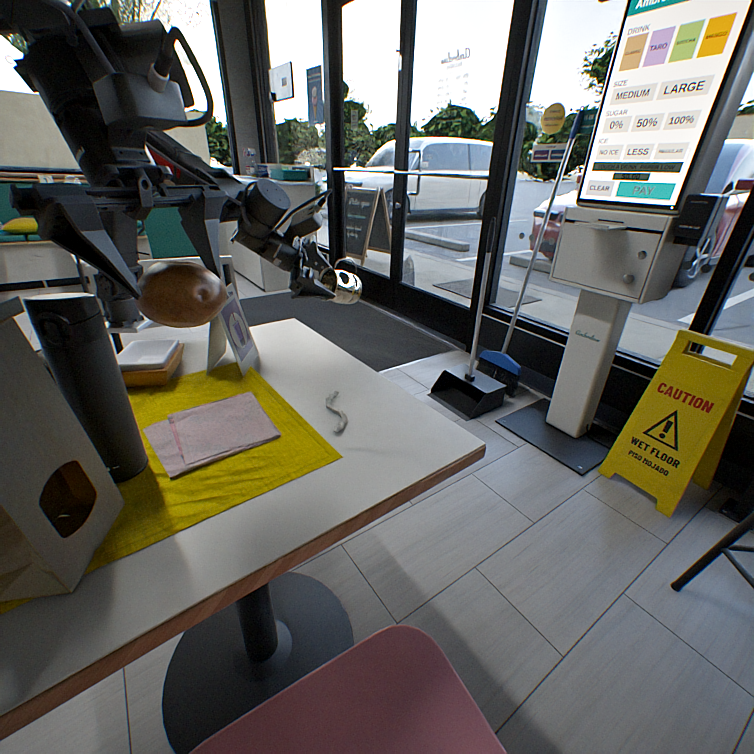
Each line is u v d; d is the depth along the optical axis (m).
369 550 1.266
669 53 1.184
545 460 1.686
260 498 0.475
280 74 3.644
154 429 0.583
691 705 0.933
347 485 0.499
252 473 0.511
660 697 0.943
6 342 0.336
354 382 0.734
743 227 1.380
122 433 0.467
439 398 2.103
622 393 1.838
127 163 0.329
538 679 0.962
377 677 0.559
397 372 2.361
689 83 1.162
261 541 0.421
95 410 0.438
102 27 0.345
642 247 1.317
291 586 1.131
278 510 0.459
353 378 0.747
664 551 1.299
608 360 1.647
